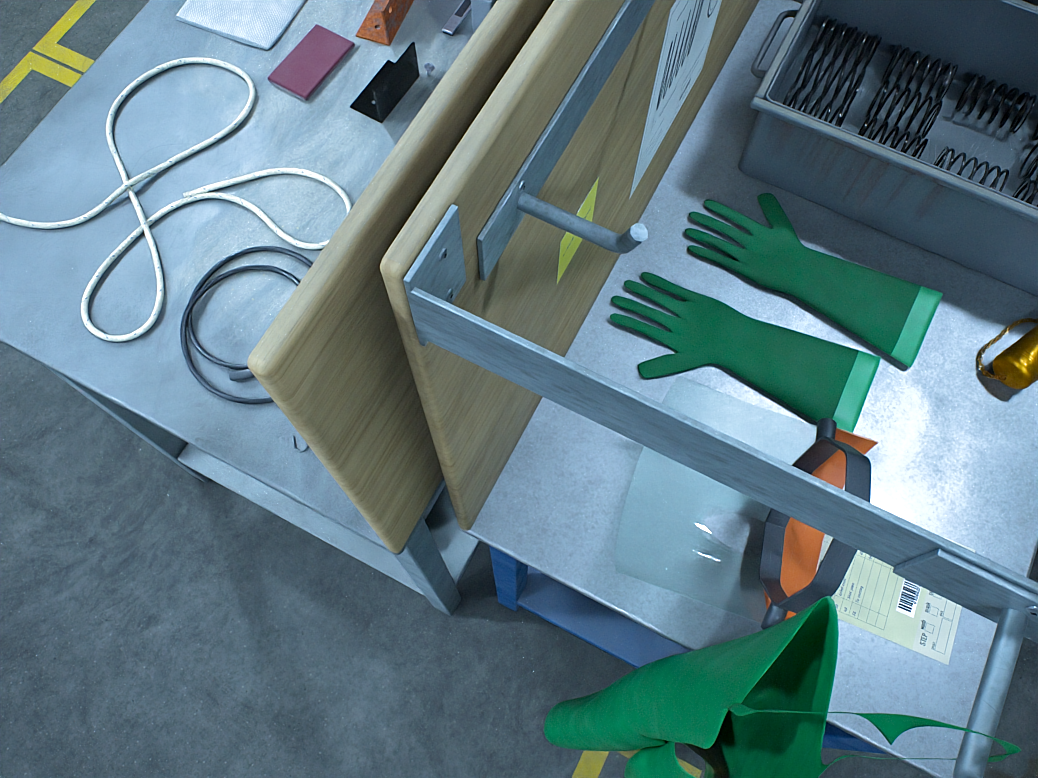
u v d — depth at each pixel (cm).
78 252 100.9
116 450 185.6
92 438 186.6
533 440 102.8
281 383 43.2
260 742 163.9
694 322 108.0
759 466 39.7
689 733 78.0
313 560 176.9
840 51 124.0
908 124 116.0
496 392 75.7
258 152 106.3
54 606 173.3
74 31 229.3
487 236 49.8
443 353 53.9
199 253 100.9
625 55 63.2
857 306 107.3
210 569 176.1
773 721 87.6
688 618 95.1
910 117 115.4
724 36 109.7
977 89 121.9
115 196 102.6
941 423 103.7
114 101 109.2
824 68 123.5
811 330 108.3
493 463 92.1
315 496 90.0
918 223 108.8
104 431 187.2
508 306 64.8
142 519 180.0
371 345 52.6
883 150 100.5
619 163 81.0
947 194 102.3
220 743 163.8
